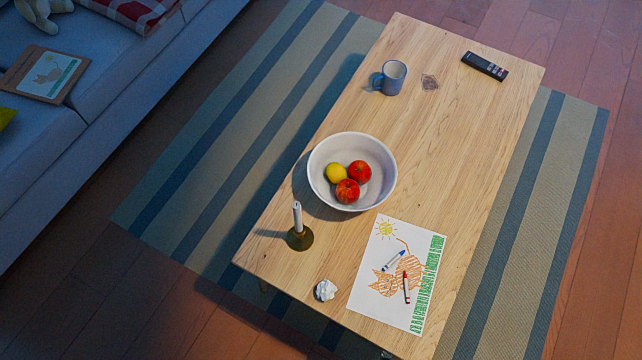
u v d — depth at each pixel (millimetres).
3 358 1464
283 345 1489
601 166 1830
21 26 1599
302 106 1961
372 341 1090
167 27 1709
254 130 1898
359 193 1221
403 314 1119
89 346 1484
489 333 1508
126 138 1880
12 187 1387
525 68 1514
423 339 1092
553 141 1881
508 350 1482
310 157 1213
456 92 1462
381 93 1458
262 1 2287
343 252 1197
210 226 1687
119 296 1563
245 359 1468
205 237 1666
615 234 1687
